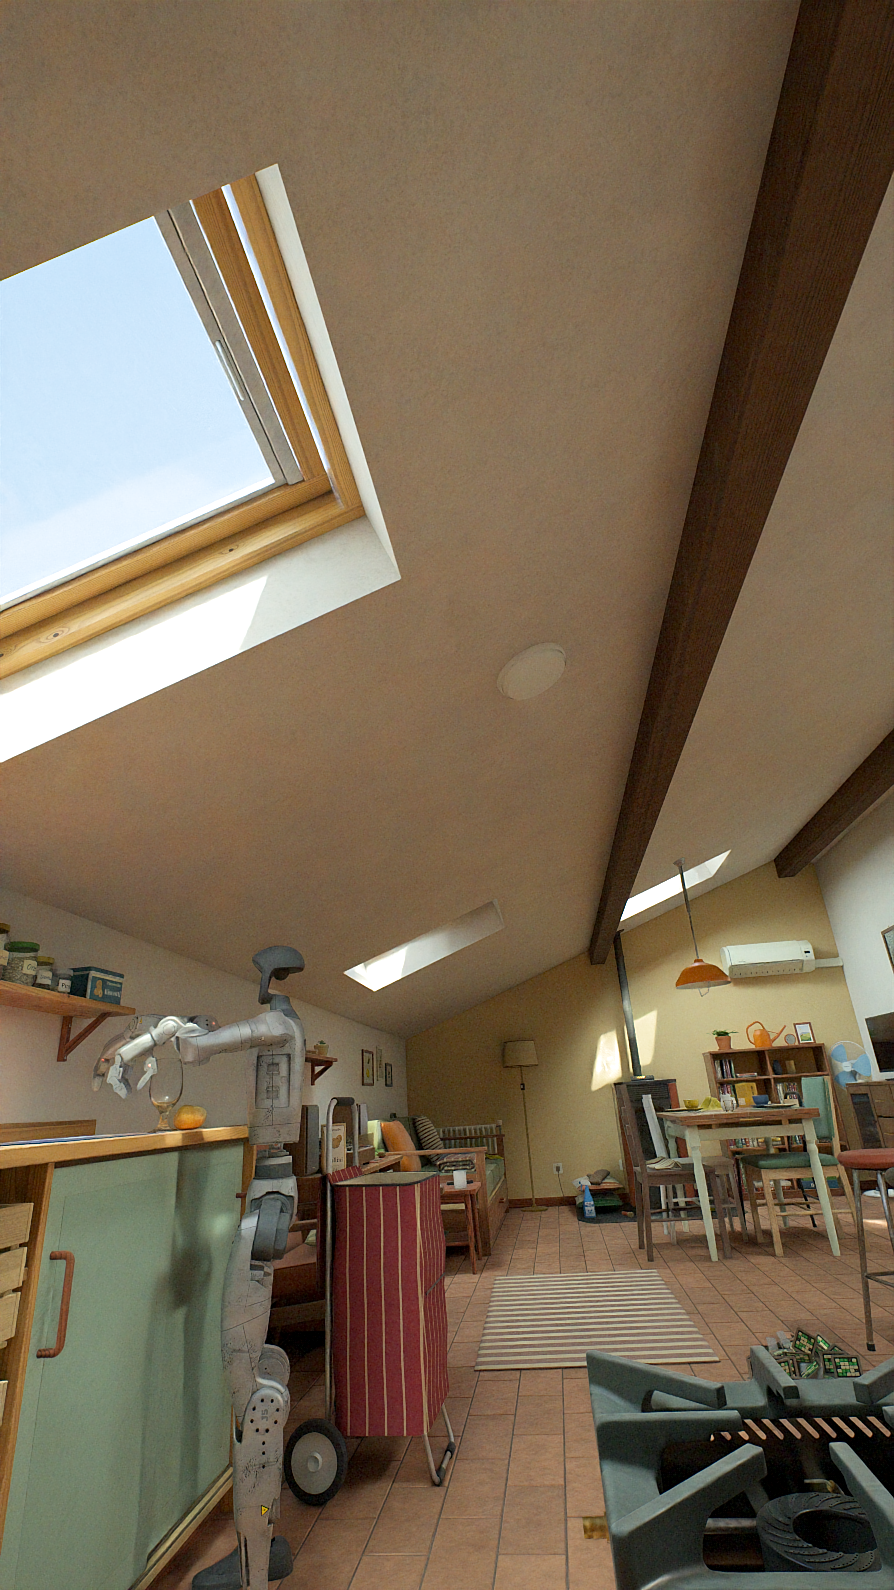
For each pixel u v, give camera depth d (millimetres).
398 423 1270
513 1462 1944
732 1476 718
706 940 7180
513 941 5394
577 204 1083
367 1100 5515
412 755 2310
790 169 1065
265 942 3185
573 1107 6765
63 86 760
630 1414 855
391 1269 1979
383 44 839
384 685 1920
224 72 803
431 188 984
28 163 798
